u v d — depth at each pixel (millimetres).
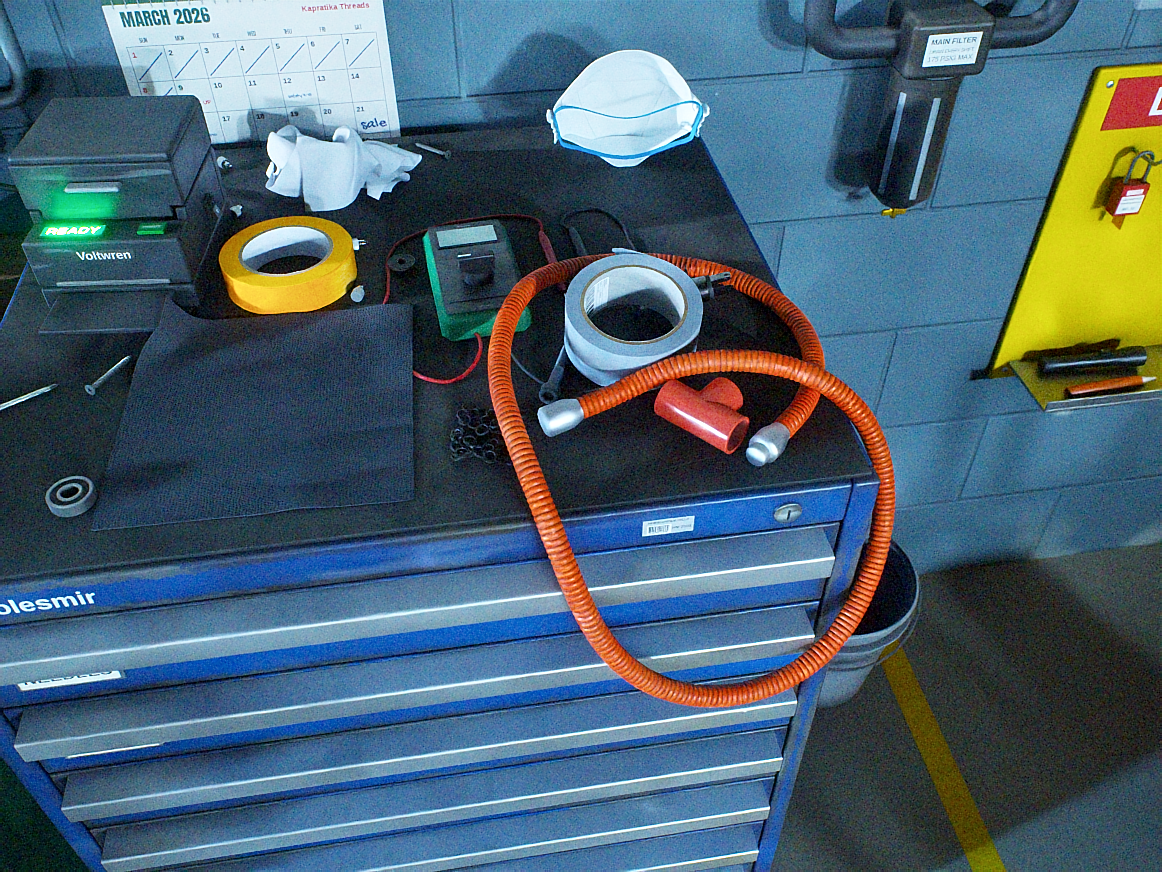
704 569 736
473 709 860
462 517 710
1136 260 1471
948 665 1794
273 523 707
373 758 839
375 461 750
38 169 820
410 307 889
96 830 895
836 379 775
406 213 1008
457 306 842
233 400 800
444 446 763
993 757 1665
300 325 871
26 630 699
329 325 871
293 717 774
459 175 1063
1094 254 1451
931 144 1171
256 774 829
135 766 835
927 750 1674
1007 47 1135
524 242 969
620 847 1080
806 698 935
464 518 710
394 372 823
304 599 717
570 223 994
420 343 855
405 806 911
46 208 845
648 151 1062
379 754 842
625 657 739
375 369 827
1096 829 1576
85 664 692
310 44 1082
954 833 1571
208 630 698
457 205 1019
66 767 822
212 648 702
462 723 863
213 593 708
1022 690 1757
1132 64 1261
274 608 712
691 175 1062
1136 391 1516
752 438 742
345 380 818
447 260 891
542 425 767
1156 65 1260
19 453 758
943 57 1095
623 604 793
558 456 755
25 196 836
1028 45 1137
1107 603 1893
